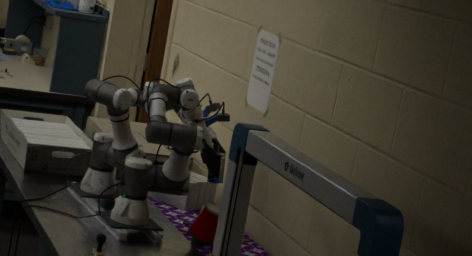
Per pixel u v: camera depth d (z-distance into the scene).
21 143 4.481
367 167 3.333
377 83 3.333
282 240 3.842
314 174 2.734
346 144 3.475
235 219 3.264
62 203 4.058
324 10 3.731
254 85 4.230
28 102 6.391
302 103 3.811
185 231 3.975
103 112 6.375
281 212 3.875
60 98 6.383
